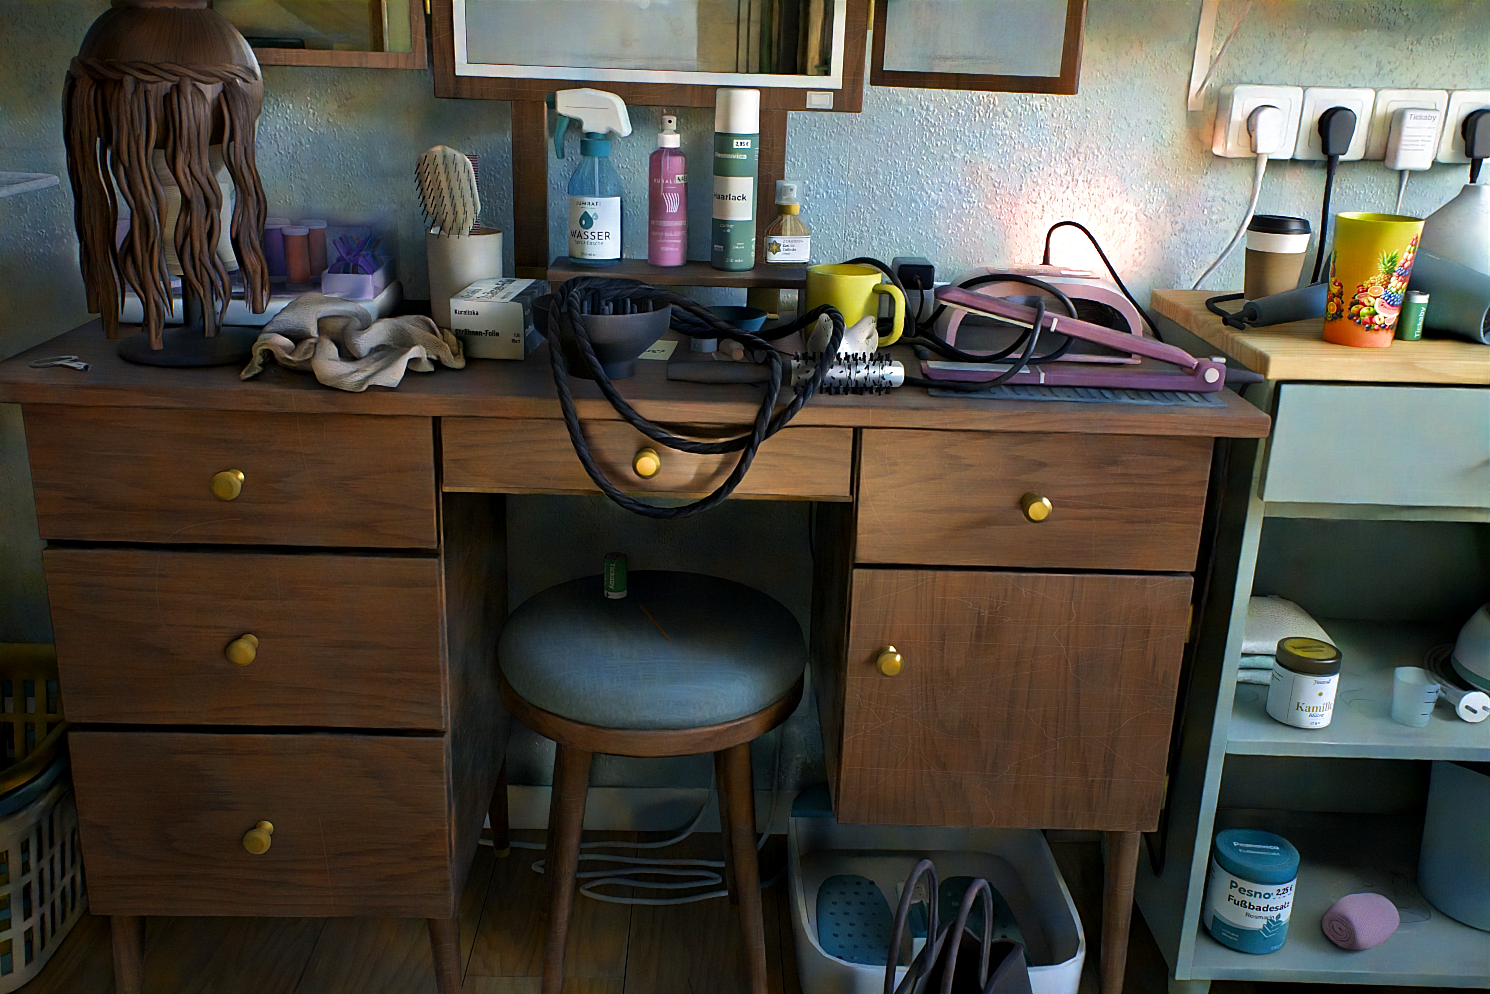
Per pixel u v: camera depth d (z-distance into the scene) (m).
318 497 1.312
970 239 1.704
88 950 1.684
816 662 1.712
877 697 1.388
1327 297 1.413
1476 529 1.800
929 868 1.236
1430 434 1.372
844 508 1.419
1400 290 1.374
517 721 1.909
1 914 1.553
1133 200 1.692
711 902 1.808
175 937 1.710
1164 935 1.634
